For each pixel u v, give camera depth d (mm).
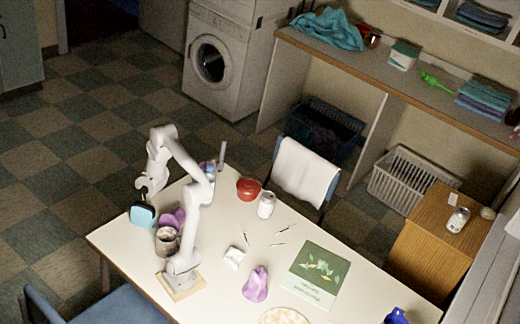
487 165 3286
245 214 1988
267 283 1731
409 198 3193
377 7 3313
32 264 2454
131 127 3518
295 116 4069
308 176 2283
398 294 1806
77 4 5004
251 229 1927
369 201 3363
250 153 3541
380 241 3067
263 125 3785
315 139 3525
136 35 4699
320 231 1992
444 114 2695
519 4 2764
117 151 3276
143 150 3337
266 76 3822
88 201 2866
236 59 3466
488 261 1603
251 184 2006
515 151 2527
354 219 3186
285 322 1609
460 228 2058
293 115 3692
